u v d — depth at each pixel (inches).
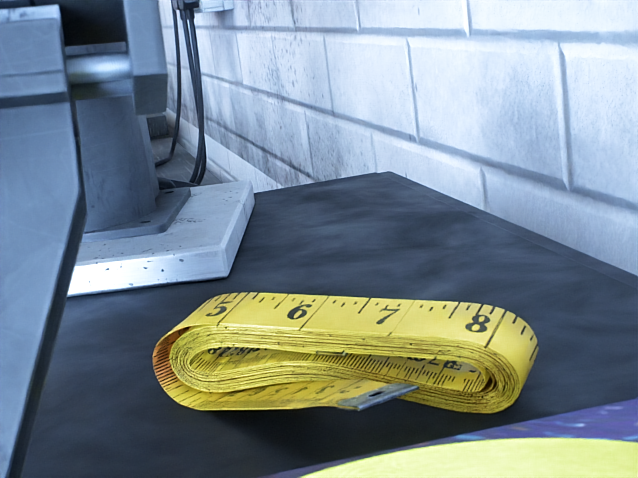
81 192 7.77
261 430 10.98
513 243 16.99
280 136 47.58
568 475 6.89
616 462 6.98
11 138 6.90
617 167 18.91
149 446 10.94
